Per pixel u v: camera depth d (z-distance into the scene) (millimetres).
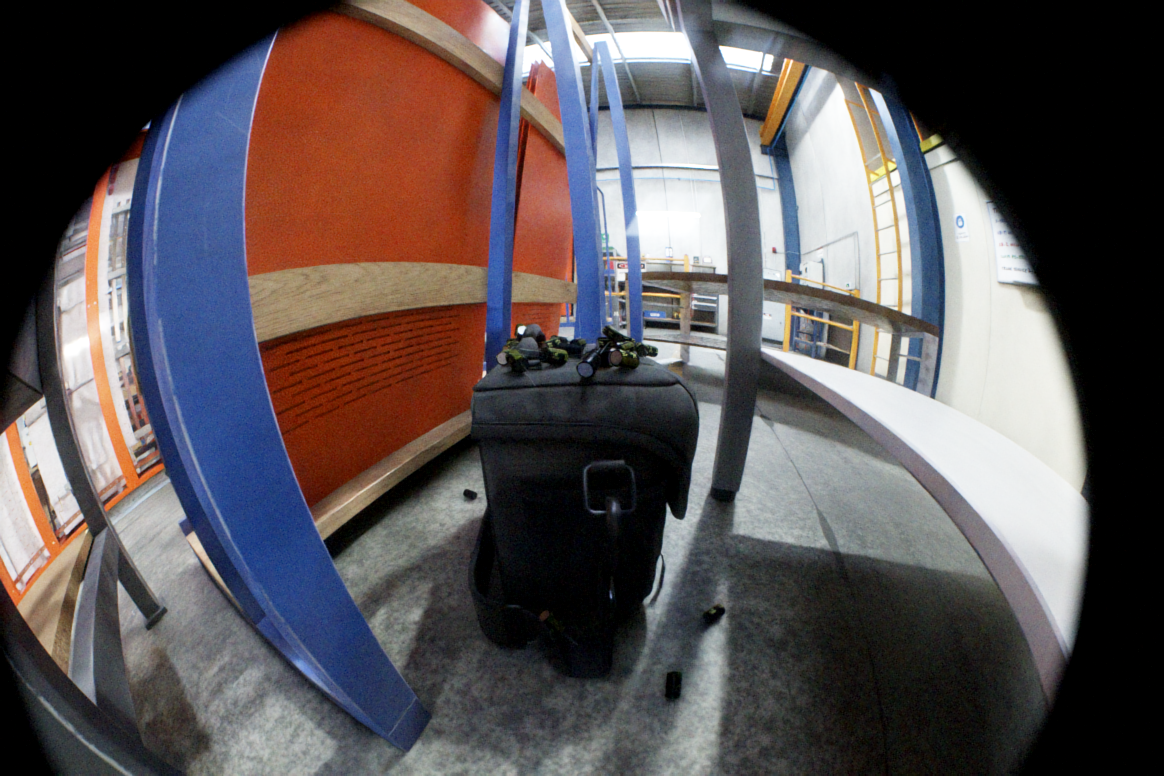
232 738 185
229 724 197
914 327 448
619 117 527
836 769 139
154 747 132
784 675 229
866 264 1794
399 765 199
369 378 447
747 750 183
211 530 207
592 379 218
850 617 258
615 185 4384
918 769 92
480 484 571
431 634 315
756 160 2876
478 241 520
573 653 285
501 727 231
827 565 330
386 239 344
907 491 449
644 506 245
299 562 126
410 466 532
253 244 185
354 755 202
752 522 423
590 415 213
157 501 770
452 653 295
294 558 123
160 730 154
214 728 187
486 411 219
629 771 191
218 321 69
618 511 189
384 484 485
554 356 238
